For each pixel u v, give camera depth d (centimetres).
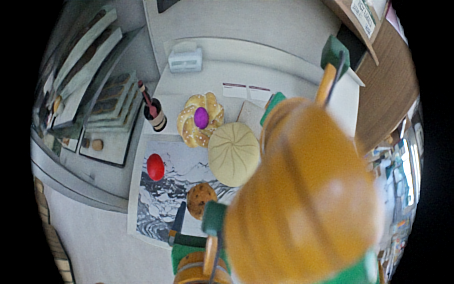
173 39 43.1
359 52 20.2
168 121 37.5
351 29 18.4
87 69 14.2
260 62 53.7
